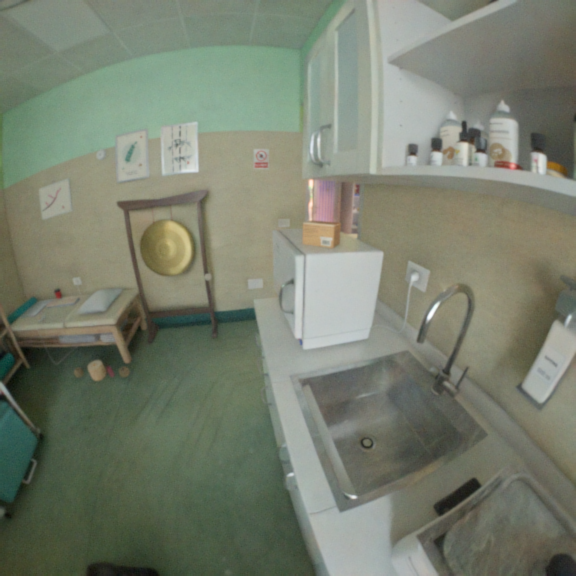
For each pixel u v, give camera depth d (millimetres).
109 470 901
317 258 692
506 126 261
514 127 252
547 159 278
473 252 574
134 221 1974
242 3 861
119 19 619
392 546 257
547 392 293
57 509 487
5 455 426
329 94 621
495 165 247
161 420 1359
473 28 156
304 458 466
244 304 2672
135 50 1107
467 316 516
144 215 1985
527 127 296
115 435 1150
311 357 808
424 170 361
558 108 195
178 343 2194
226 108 1786
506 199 436
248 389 1722
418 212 780
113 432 1166
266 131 1980
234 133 1913
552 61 121
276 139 2038
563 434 258
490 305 531
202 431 1335
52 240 1701
